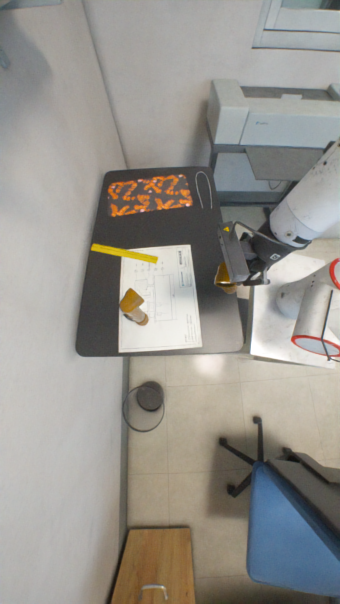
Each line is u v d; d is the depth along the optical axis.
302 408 1.088
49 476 0.387
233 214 1.630
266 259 0.270
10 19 0.303
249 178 1.396
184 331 0.535
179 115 0.969
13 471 0.299
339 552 0.303
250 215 1.627
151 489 0.958
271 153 0.813
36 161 0.387
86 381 0.608
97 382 0.696
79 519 0.485
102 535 0.616
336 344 0.309
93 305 0.566
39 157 0.396
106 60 0.738
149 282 0.589
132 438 1.050
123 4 0.597
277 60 0.749
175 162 1.258
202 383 1.156
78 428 0.530
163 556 0.738
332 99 0.757
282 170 0.768
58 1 0.236
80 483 0.510
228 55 0.736
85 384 0.599
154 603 0.581
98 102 0.742
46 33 0.403
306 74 0.792
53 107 0.440
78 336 0.533
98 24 0.638
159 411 1.102
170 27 0.656
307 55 0.730
